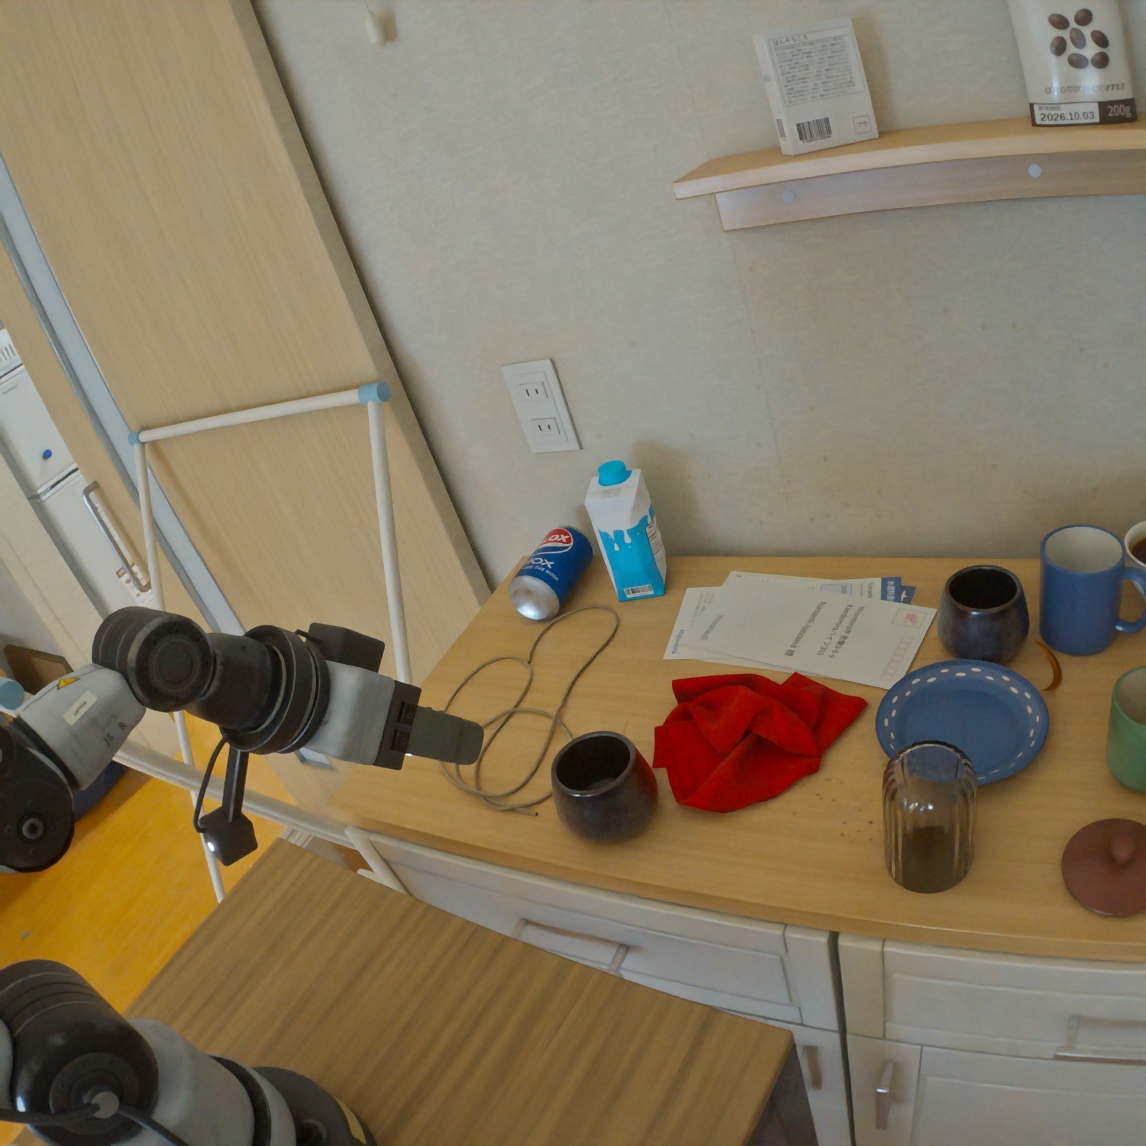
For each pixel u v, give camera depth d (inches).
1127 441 26.67
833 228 27.30
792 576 34.53
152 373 46.00
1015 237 24.47
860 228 26.86
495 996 20.51
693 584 36.31
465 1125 17.40
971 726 24.52
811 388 31.61
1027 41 18.14
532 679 34.10
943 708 25.56
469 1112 17.69
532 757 30.17
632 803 24.62
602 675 32.97
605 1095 17.26
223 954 24.04
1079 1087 21.63
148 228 38.76
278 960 23.35
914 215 25.69
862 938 21.20
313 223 34.40
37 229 42.69
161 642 13.55
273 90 31.43
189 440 48.35
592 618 36.47
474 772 30.14
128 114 34.44
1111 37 16.89
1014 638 25.50
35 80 35.24
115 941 71.59
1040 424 28.05
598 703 31.62
